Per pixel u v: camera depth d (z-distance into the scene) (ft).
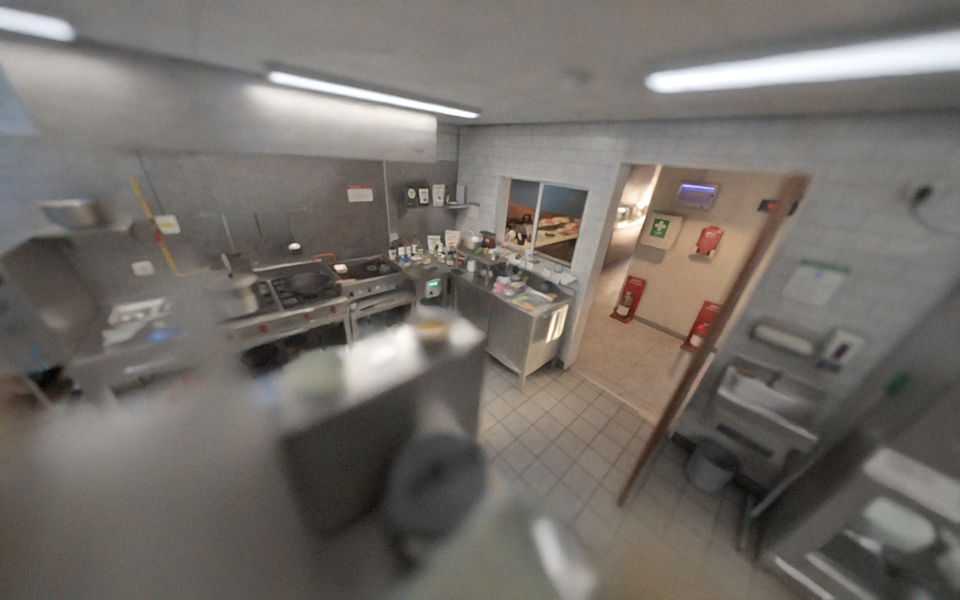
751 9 1.809
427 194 10.152
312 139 5.485
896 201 4.109
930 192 3.771
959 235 3.700
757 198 9.241
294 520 1.629
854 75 2.761
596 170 7.180
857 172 4.294
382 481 3.144
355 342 2.632
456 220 12.069
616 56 2.758
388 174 9.452
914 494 3.471
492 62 3.222
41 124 3.579
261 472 1.080
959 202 3.761
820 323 4.970
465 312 9.914
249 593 0.524
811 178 8.305
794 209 8.627
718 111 4.806
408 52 3.112
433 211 11.173
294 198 7.961
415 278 8.969
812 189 4.651
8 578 0.872
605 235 7.718
